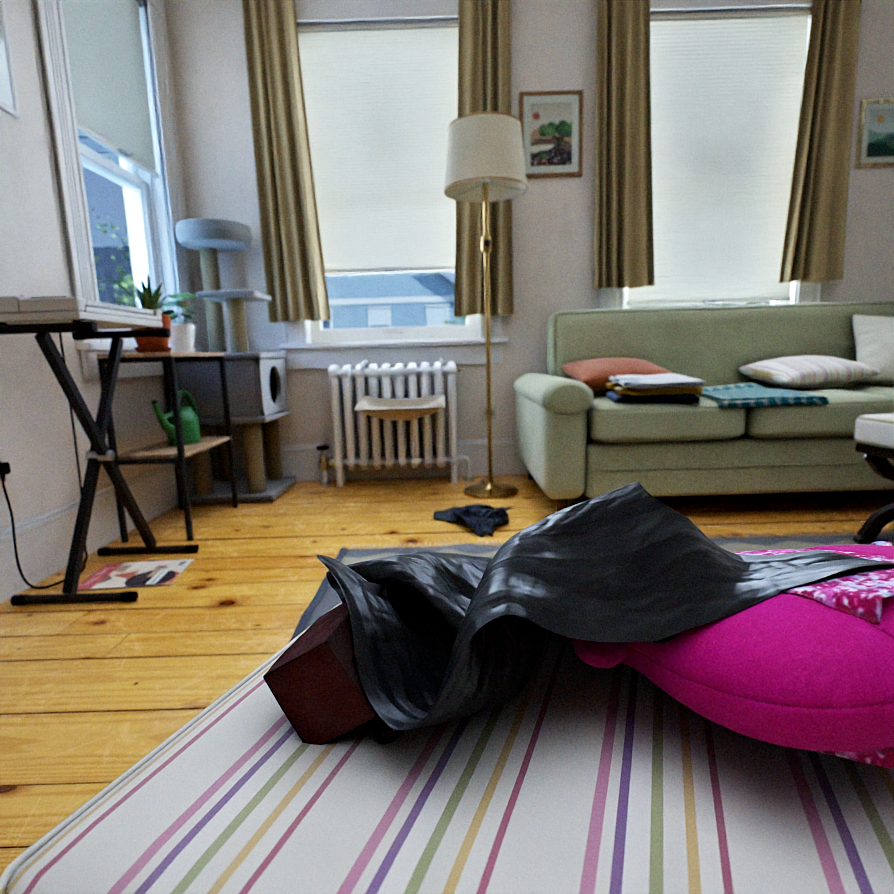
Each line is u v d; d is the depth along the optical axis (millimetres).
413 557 451
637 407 1986
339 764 304
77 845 260
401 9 2587
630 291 2827
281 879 238
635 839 251
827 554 340
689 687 286
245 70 2644
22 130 1679
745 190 2747
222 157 2707
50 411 1762
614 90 2576
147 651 1245
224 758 312
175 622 1380
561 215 2755
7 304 1367
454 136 2249
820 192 2662
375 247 2788
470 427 2927
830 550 360
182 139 2694
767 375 2379
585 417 2005
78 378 1901
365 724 336
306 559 1788
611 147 2627
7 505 1579
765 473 2036
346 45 2640
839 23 2544
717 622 285
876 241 2779
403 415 2489
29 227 1696
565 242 2776
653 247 2702
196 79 2650
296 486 2826
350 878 237
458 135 2230
